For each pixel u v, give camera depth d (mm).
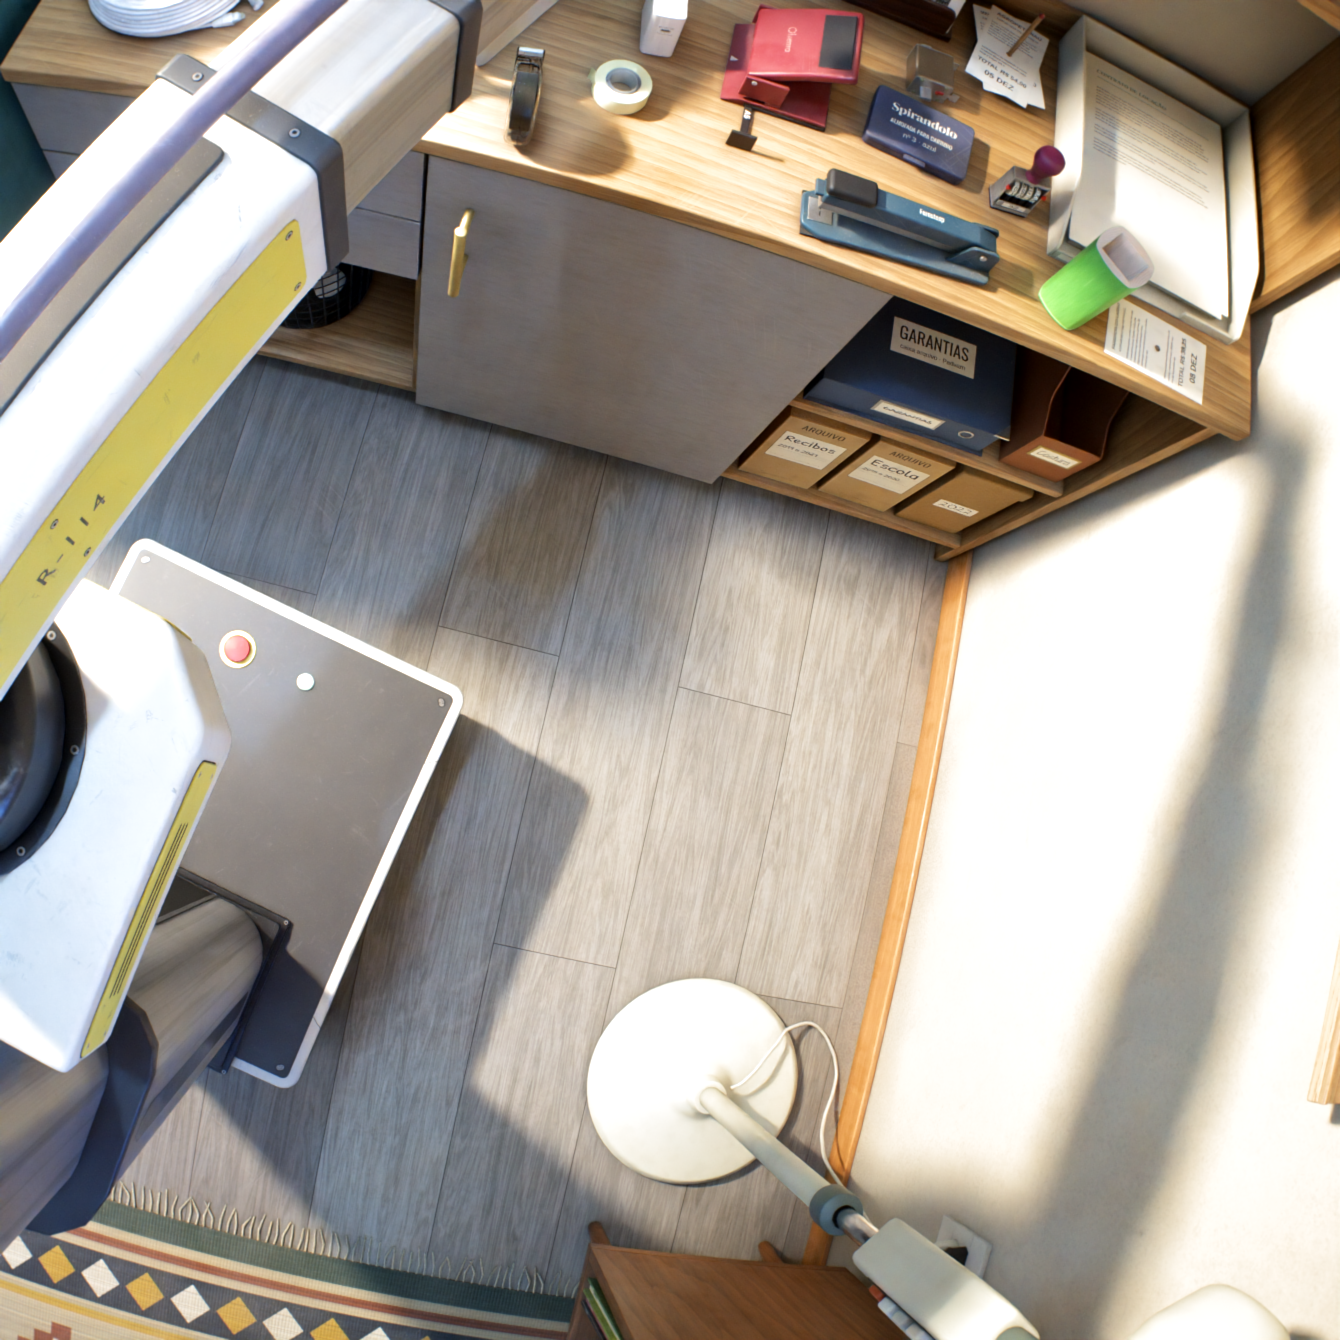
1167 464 1246
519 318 1231
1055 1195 1084
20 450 346
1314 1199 726
